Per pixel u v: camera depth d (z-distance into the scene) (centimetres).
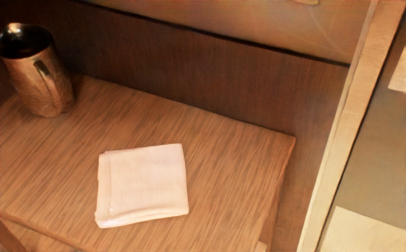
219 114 106.2
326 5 75.0
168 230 85.7
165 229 85.9
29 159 99.5
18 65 93.6
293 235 136.0
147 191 90.6
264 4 80.0
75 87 114.9
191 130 102.9
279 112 97.6
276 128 102.0
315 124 95.5
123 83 115.2
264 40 86.0
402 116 90.5
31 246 174.4
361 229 126.3
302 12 77.9
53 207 90.7
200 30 91.2
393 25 72.8
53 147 101.5
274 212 119.8
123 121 105.9
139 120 105.9
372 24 74.2
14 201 92.2
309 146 101.8
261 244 135.8
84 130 104.6
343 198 119.3
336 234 134.0
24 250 130.7
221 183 92.4
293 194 119.4
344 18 75.4
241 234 84.4
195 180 93.3
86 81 116.3
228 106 103.6
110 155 97.3
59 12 105.1
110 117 107.0
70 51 114.8
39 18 110.2
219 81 98.5
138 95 111.8
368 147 101.0
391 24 72.9
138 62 106.0
